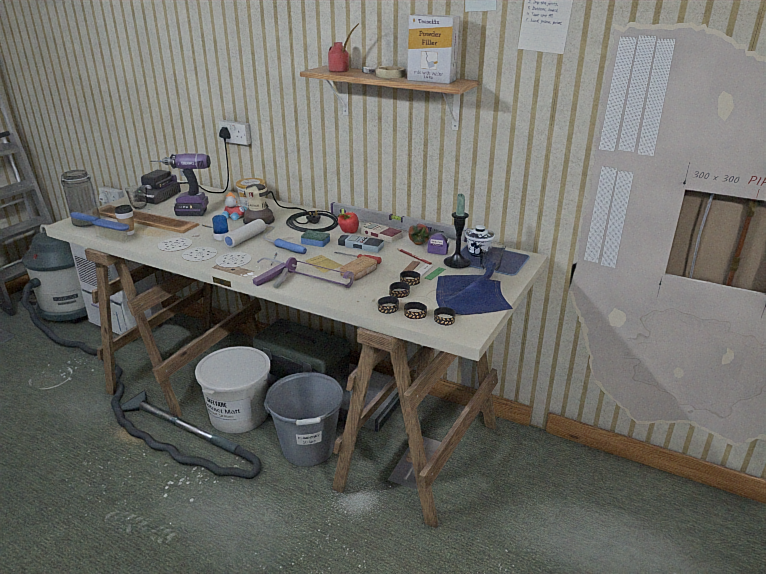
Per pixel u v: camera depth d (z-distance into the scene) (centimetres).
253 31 244.6
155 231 240.1
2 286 334.1
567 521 215.5
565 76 195.5
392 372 283.8
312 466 239.0
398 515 217.9
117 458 243.0
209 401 249.9
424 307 184.0
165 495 226.0
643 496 225.4
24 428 258.6
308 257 219.0
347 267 204.1
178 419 258.1
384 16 216.0
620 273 213.8
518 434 254.9
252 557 202.7
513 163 215.7
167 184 272.6
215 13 249.7
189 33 260.3
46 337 320.9
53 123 329.3
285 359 270.5
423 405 271.6
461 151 223.3
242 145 272.1
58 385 284.7
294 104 249.7
